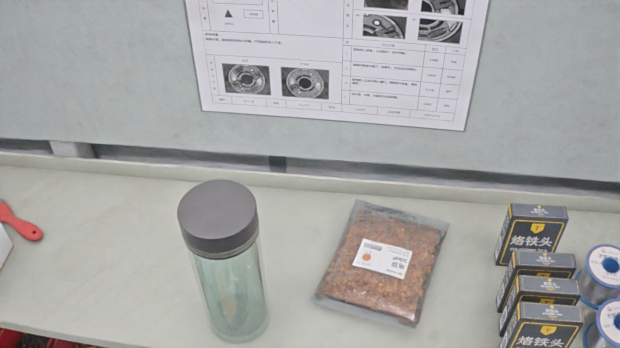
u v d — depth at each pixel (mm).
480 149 697
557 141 671
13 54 684
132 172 810
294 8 597
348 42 617
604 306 597
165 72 677
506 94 636
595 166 689
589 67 593
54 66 690
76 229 754
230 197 537
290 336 643
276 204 775
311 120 701
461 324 645
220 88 683
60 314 665
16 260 720
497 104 647
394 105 668
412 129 690
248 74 664
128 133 755
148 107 719
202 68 666
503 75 619
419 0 571
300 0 589
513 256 600
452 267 698
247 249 533
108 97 715
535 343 572
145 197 790
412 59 621
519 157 697
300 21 607
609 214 743
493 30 583
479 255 709
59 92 719
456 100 651
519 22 571
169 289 689
